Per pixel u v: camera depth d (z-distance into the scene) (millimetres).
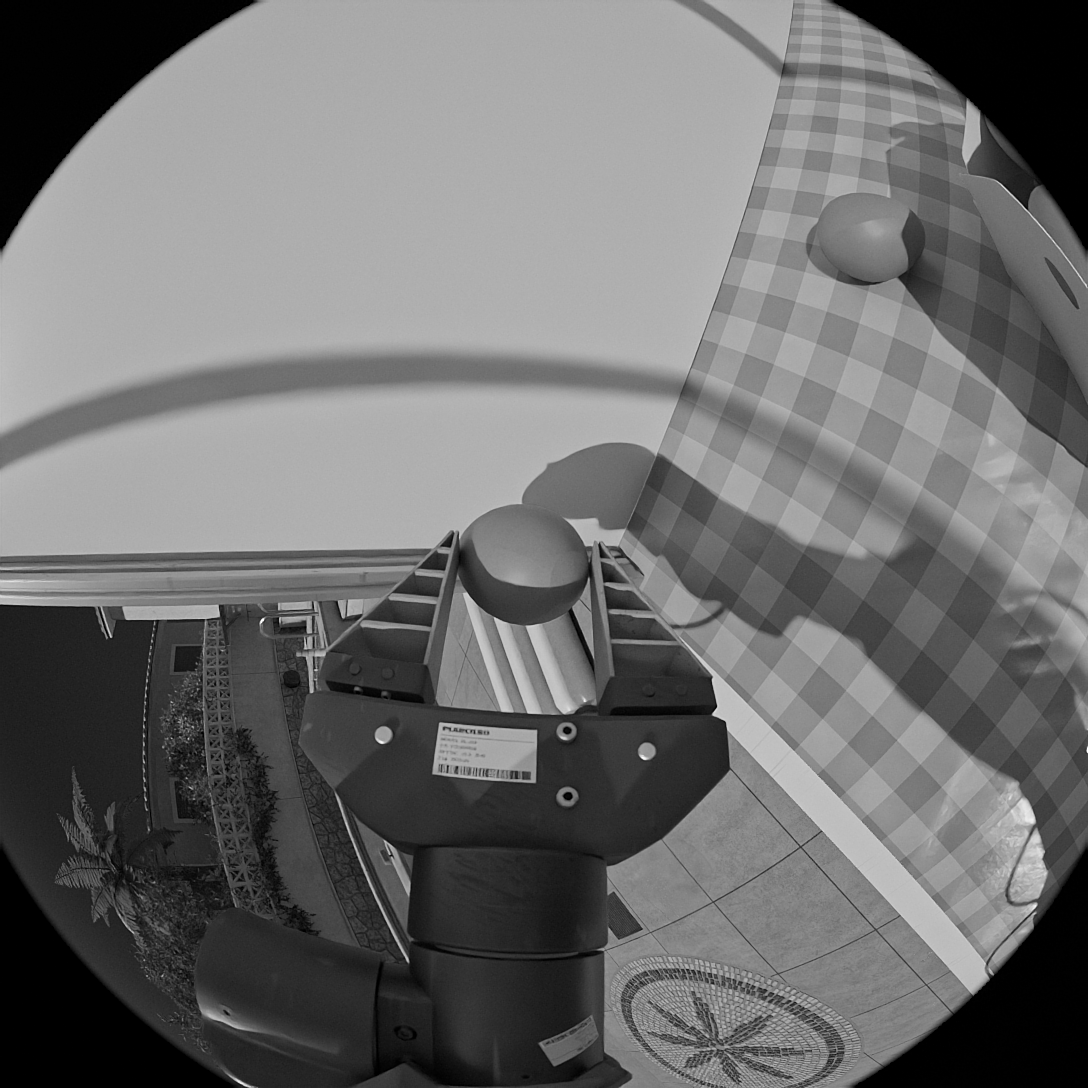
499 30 101
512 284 217
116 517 157
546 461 299
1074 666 82
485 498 290
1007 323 108
